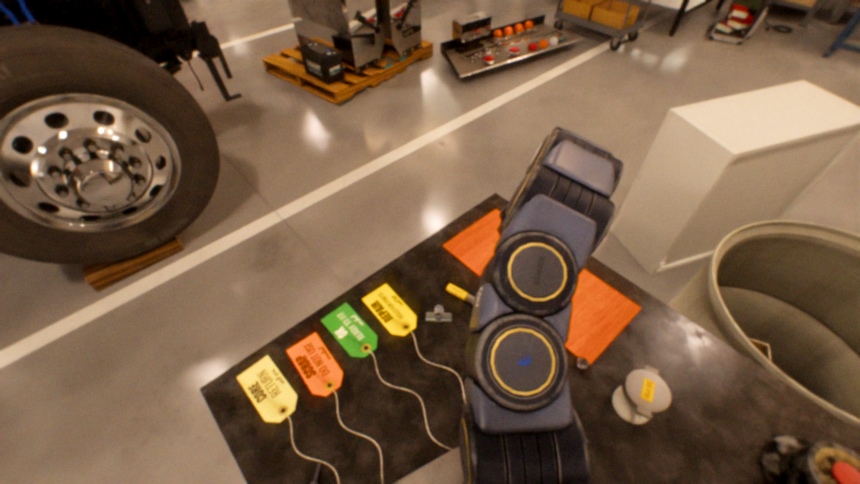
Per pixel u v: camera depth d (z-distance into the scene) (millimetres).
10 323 1922
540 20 4033
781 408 642
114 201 1680
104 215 1828
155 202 1979
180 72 3662
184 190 2011
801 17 4321
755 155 1567
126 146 1696
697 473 583
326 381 682
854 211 2345
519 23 3919
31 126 1498
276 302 1980
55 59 1423
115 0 1981
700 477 580
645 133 2907
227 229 2320
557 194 268
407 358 708
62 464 1510
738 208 1859
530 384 230
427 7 4686
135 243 1988
